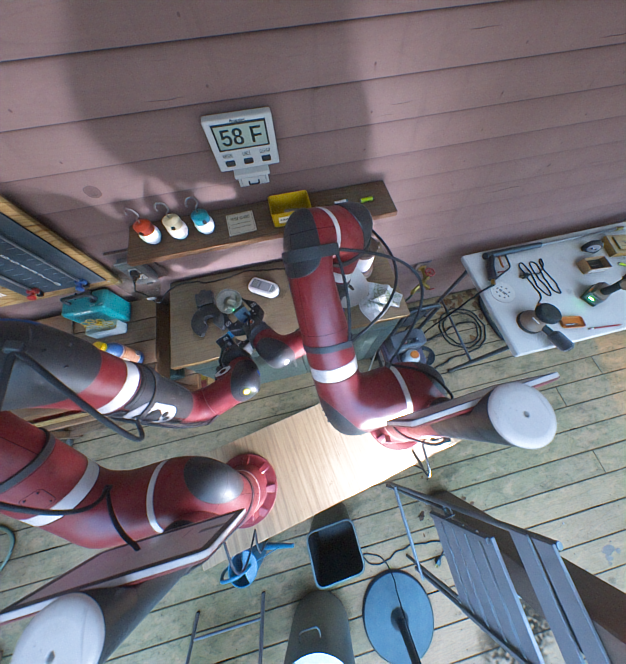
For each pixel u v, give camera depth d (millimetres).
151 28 460
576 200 1309
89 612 243
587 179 1159
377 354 1788
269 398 1797
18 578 1428
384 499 1561
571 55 675
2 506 281
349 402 517
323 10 489
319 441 847
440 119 749
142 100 548
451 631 1334
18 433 370
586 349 1919
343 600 1383
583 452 1655
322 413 881
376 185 874
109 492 434
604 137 953
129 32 458
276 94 602
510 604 783
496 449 1663
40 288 921
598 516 1520
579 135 921
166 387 466
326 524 1252
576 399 1781
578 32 624
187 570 403
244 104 604
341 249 442
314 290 442
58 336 297
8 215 666
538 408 308
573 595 621
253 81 563
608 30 635
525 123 820
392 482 1595
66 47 456
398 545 1473
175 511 466
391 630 1309
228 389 621
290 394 1807
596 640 587
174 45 493
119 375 366
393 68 601
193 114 598
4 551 1475
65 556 1464
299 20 493
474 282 1322
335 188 876
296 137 702
